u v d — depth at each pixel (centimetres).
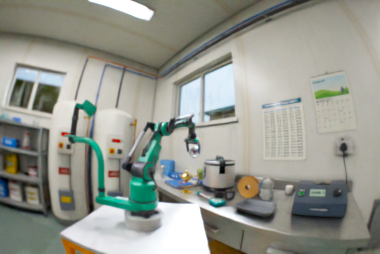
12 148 78.5
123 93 242.0
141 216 38.9
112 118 168.5
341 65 62.8
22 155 105.3
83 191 134.7
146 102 272.7
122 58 243.5
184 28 180.5
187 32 188.9
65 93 169.2
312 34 79.1
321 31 72.4
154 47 223.1
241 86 132.0
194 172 163.6
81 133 143.2
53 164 110.5
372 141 42.9
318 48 76.4
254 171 109.1
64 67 166.4
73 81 179.1
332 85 68.9
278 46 104.5
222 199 77.9
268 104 108.4
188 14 154.0
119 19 150.3
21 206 67.3
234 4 132.4
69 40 163.5
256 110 116.9
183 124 72.4
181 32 188.9
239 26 141.4
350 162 54.0
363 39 43.7
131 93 252.9
